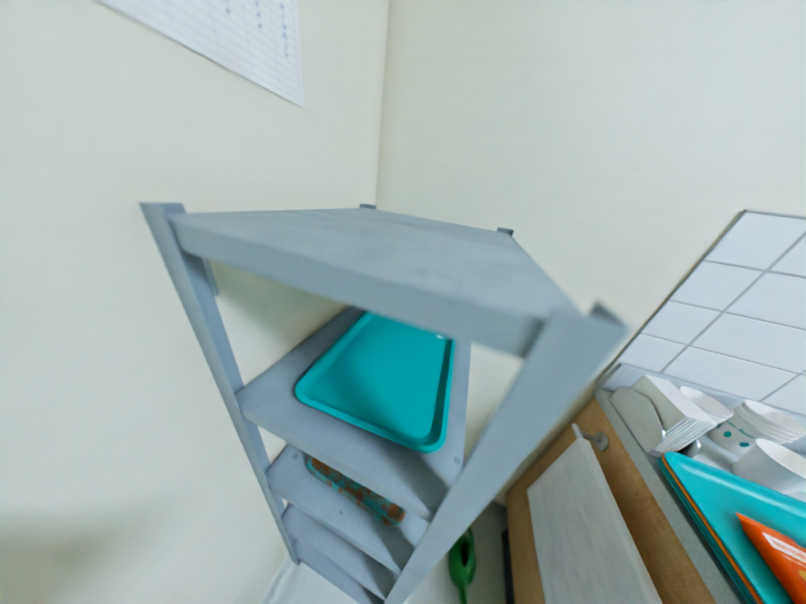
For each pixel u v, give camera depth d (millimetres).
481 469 181
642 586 344
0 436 167
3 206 144
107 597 267
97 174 175
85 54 156
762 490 387
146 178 201
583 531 471
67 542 219
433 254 212
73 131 160
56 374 184
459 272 171
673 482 391
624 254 488
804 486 380
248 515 489
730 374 506
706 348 501
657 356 544
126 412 235
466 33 433
